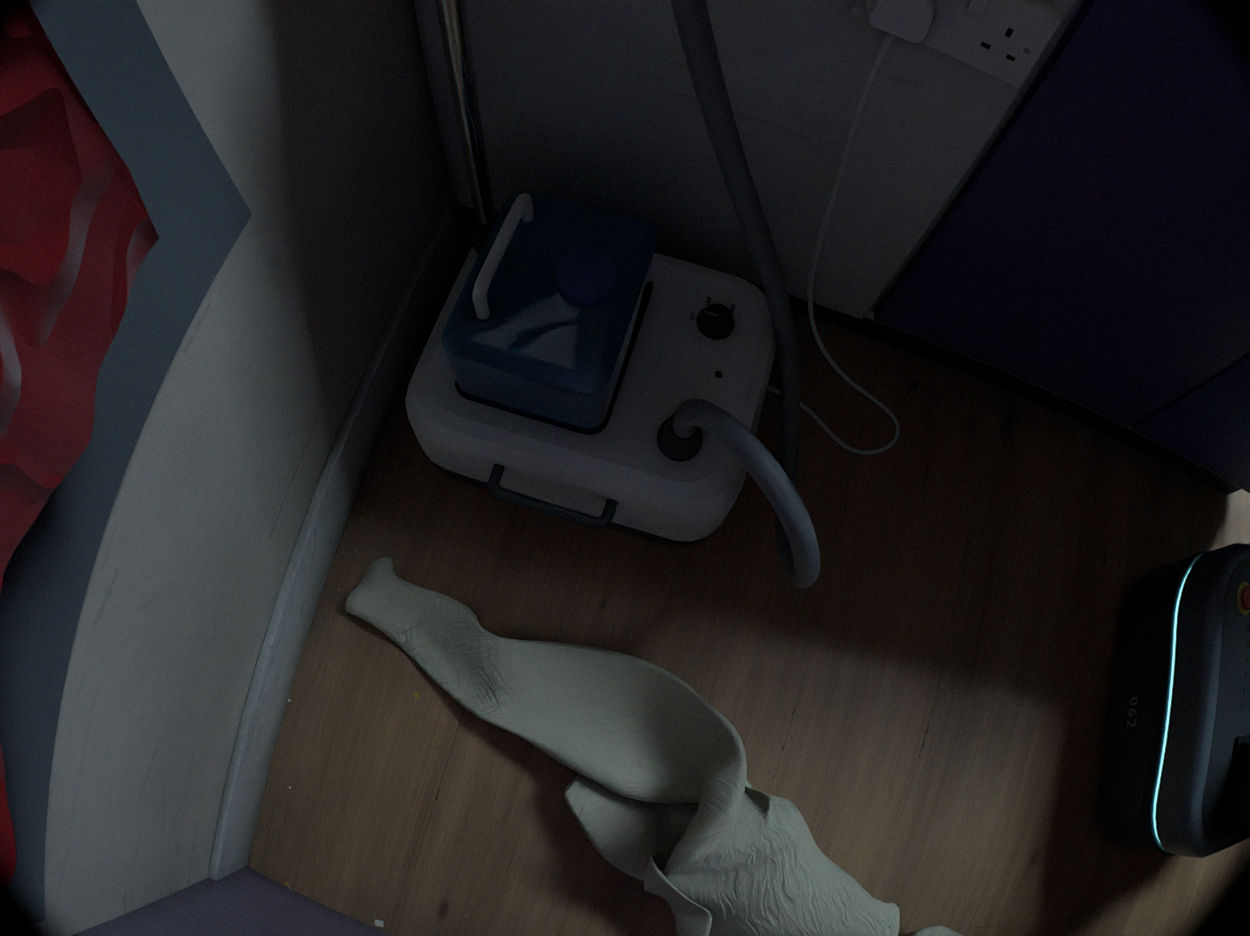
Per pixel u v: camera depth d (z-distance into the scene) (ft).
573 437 2.235
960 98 1.552
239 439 1.846
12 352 0.619
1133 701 2.366
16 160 0.509
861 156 1.925
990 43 1.249
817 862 2.049
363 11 1.609
